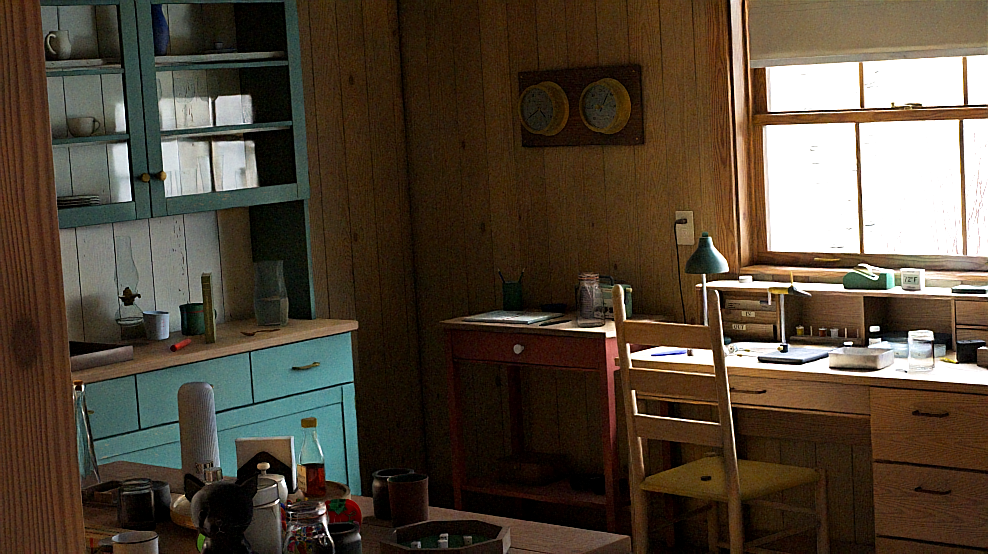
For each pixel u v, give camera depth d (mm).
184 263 6310
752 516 6305
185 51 6289
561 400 6796
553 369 6803
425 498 3801
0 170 1123
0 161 1123
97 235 6038
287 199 6254
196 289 6353
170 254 6264
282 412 6061
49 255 1151
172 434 5723
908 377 5166
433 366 7199
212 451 4312
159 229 6227
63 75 5569
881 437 5229
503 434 7006
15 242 1132
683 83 6278
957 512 5101
